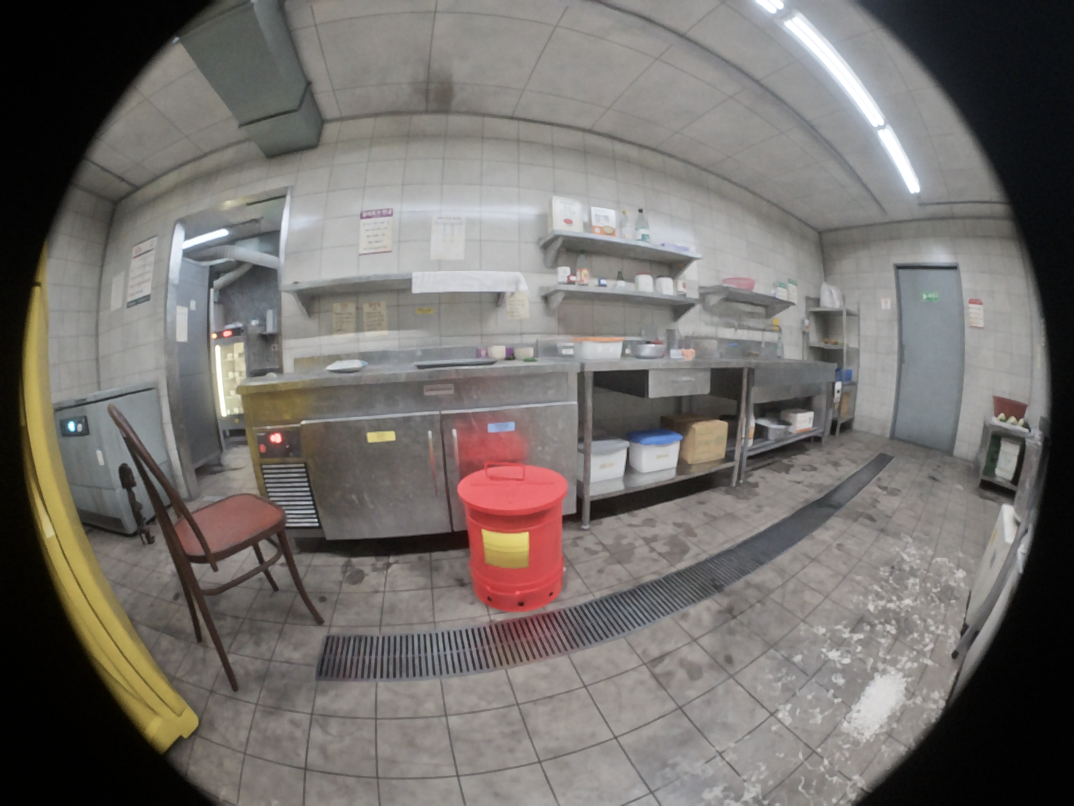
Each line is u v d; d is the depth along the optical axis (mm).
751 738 400
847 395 2867
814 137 1248
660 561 1299
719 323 2385
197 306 1828
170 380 1343
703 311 2465
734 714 499
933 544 718
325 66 887
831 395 2434
